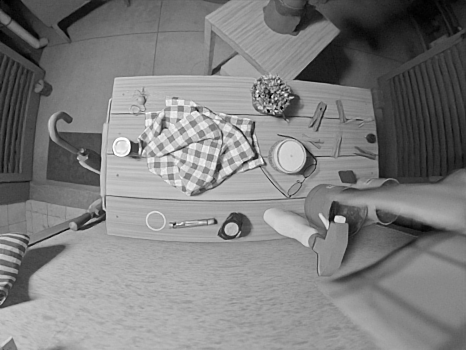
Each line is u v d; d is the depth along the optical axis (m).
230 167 0.490
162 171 0.503
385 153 1.288
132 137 0.537
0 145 0.995
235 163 0.487
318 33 0.697
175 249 0.460
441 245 0.074
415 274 0.066
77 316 0.179
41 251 0.334
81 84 1.417
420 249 0.083
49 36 1.506
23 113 1.226
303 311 0.203
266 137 0.533
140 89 0.557
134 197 0.522
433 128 0.832
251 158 0.517
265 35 0.693
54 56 1.468
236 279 0.317
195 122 0.494
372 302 0.061
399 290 0.060
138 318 0.201
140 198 0.514
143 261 0.381
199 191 0.502
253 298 0.253
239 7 0.714
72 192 1.291
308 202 0.484
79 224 0.510
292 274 0.313
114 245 0.449
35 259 0.294
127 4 1.487
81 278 0.275
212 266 0.372
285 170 0.444
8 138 1.075
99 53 1.455
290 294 0.251
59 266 0.296
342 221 0.254
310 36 0.694
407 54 1.459
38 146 1.347
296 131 0.534
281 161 0.453
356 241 0.407
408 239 0.329
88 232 0.512
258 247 0.465
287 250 0.428
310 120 0.539
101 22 1.507
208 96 0.551
